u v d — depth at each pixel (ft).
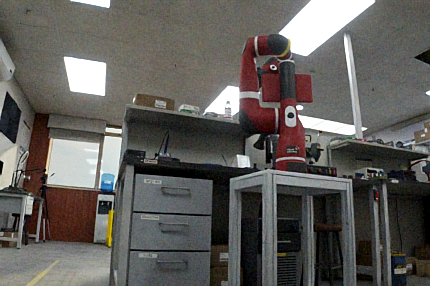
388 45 11.390
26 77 14.690
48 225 17.906
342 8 9.510
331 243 8.424
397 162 10.198
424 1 8.787
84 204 19.687
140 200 4.974
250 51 5.036
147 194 5.038
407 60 12.337
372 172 8.354
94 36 11.398
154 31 11.150
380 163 9.858
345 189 4.386
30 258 9.570
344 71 13.645
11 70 12.191
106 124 22.034
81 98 17.398
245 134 7.931
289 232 6.404
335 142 8.863
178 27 10.908
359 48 11.757
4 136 14.175
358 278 7.891
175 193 5.215
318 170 6.570
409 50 11.590
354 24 10.311
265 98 4.981
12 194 12.247
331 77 14.273
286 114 4.699
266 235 3.637
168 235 5.008
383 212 6.937
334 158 9.148
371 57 12.341
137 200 4.956
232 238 4.345
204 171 5.648
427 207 10.328
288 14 10.014
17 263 8.246
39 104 18.313
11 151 15.558
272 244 3.628
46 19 10.255
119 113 19.780
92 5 9.598
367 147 8.869
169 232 5.026
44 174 17.544
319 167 6.652
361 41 11.282
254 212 7.773
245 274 6.018
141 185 5.035
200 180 5.432
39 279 6.431
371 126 20.965
